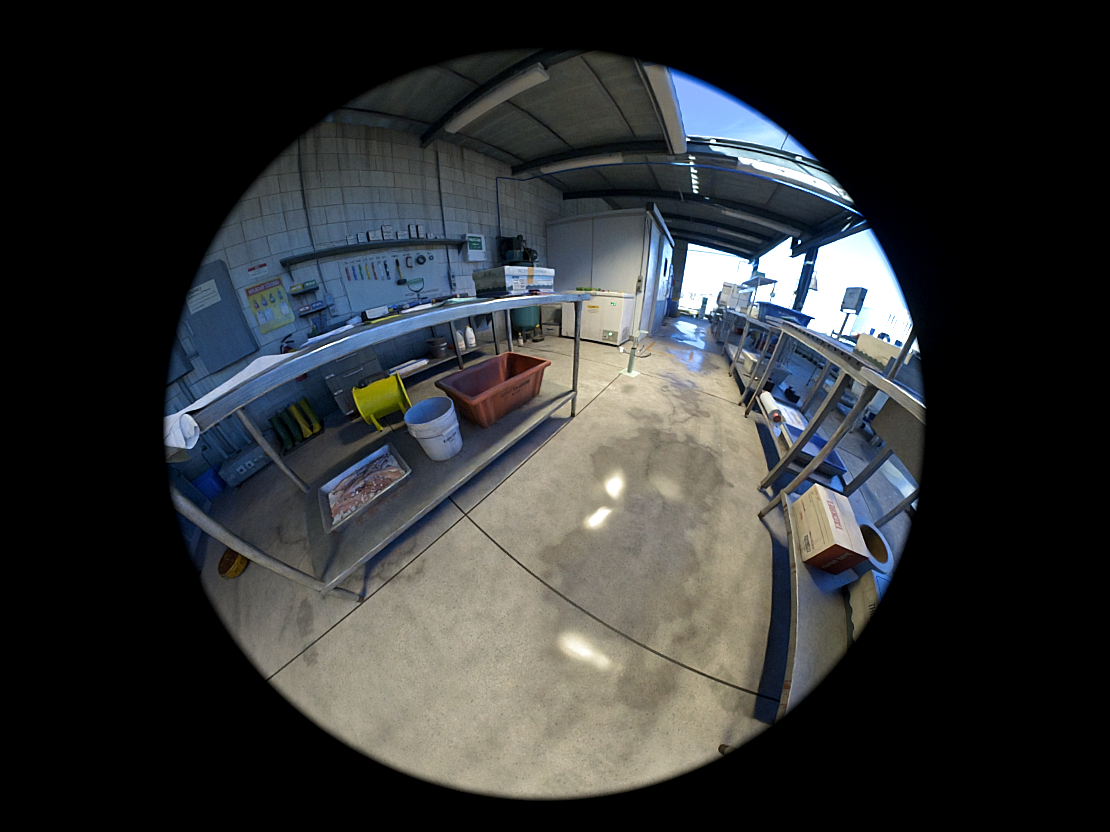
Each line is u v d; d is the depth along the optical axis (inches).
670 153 40.43
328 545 19.74
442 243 77.77
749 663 11.35
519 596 24.41
